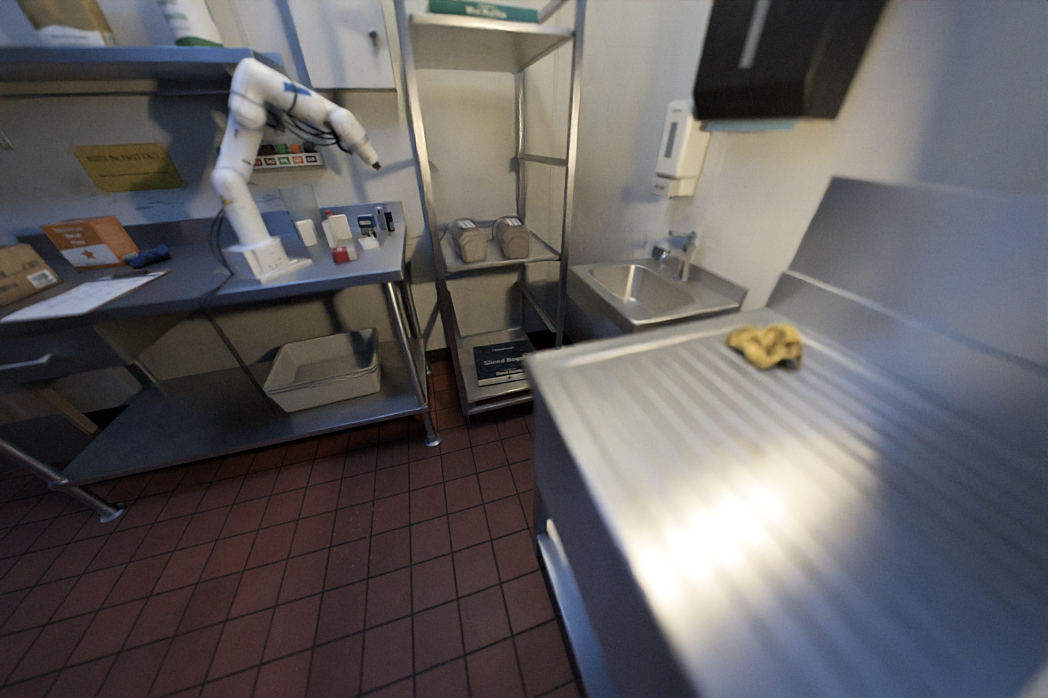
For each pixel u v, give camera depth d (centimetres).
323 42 97.4
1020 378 39.0
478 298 185.4
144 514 115.1
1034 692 20.8
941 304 45.8
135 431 119.0
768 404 47.4
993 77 37.2
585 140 140.5
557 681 80.6
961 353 43.9
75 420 124.5
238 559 103.6
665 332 63.9
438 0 70.0
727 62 59.5
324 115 83.1
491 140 140.5
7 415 114.3
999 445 39.6
